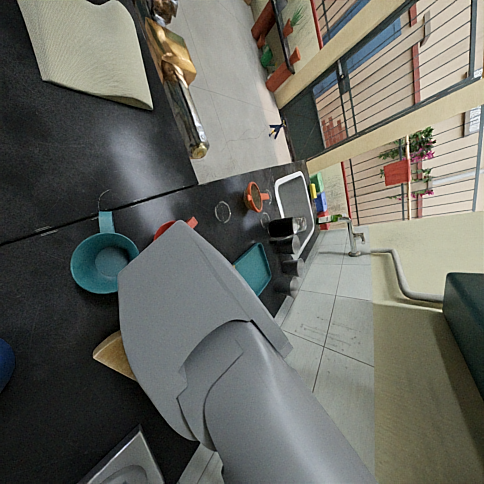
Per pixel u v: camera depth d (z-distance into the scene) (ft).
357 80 8.792
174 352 0.235
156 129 0.869
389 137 5.758
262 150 6.699
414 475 0.555
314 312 1.532
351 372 0.951
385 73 8.006
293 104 7.958
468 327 0.701
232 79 5.484
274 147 7.595
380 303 1.306
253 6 6.900
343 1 7.751
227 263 0.275
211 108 4.612
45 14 0.524
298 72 6.919
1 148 0.456
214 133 4.648
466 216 1.746
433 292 1.165
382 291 1.402
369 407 0.773
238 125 5.562
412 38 6.788
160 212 0.869
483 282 0.754
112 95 0.685
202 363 0.247
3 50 0.461
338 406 0.834
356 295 1.476
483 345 0.600
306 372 1.073
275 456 0.165
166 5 2.232
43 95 0.532
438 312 1.027
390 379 0.847
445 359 0.806
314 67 6.437
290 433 0.178
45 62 0.525
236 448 0.179
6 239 0.457
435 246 1.568
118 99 0.721
